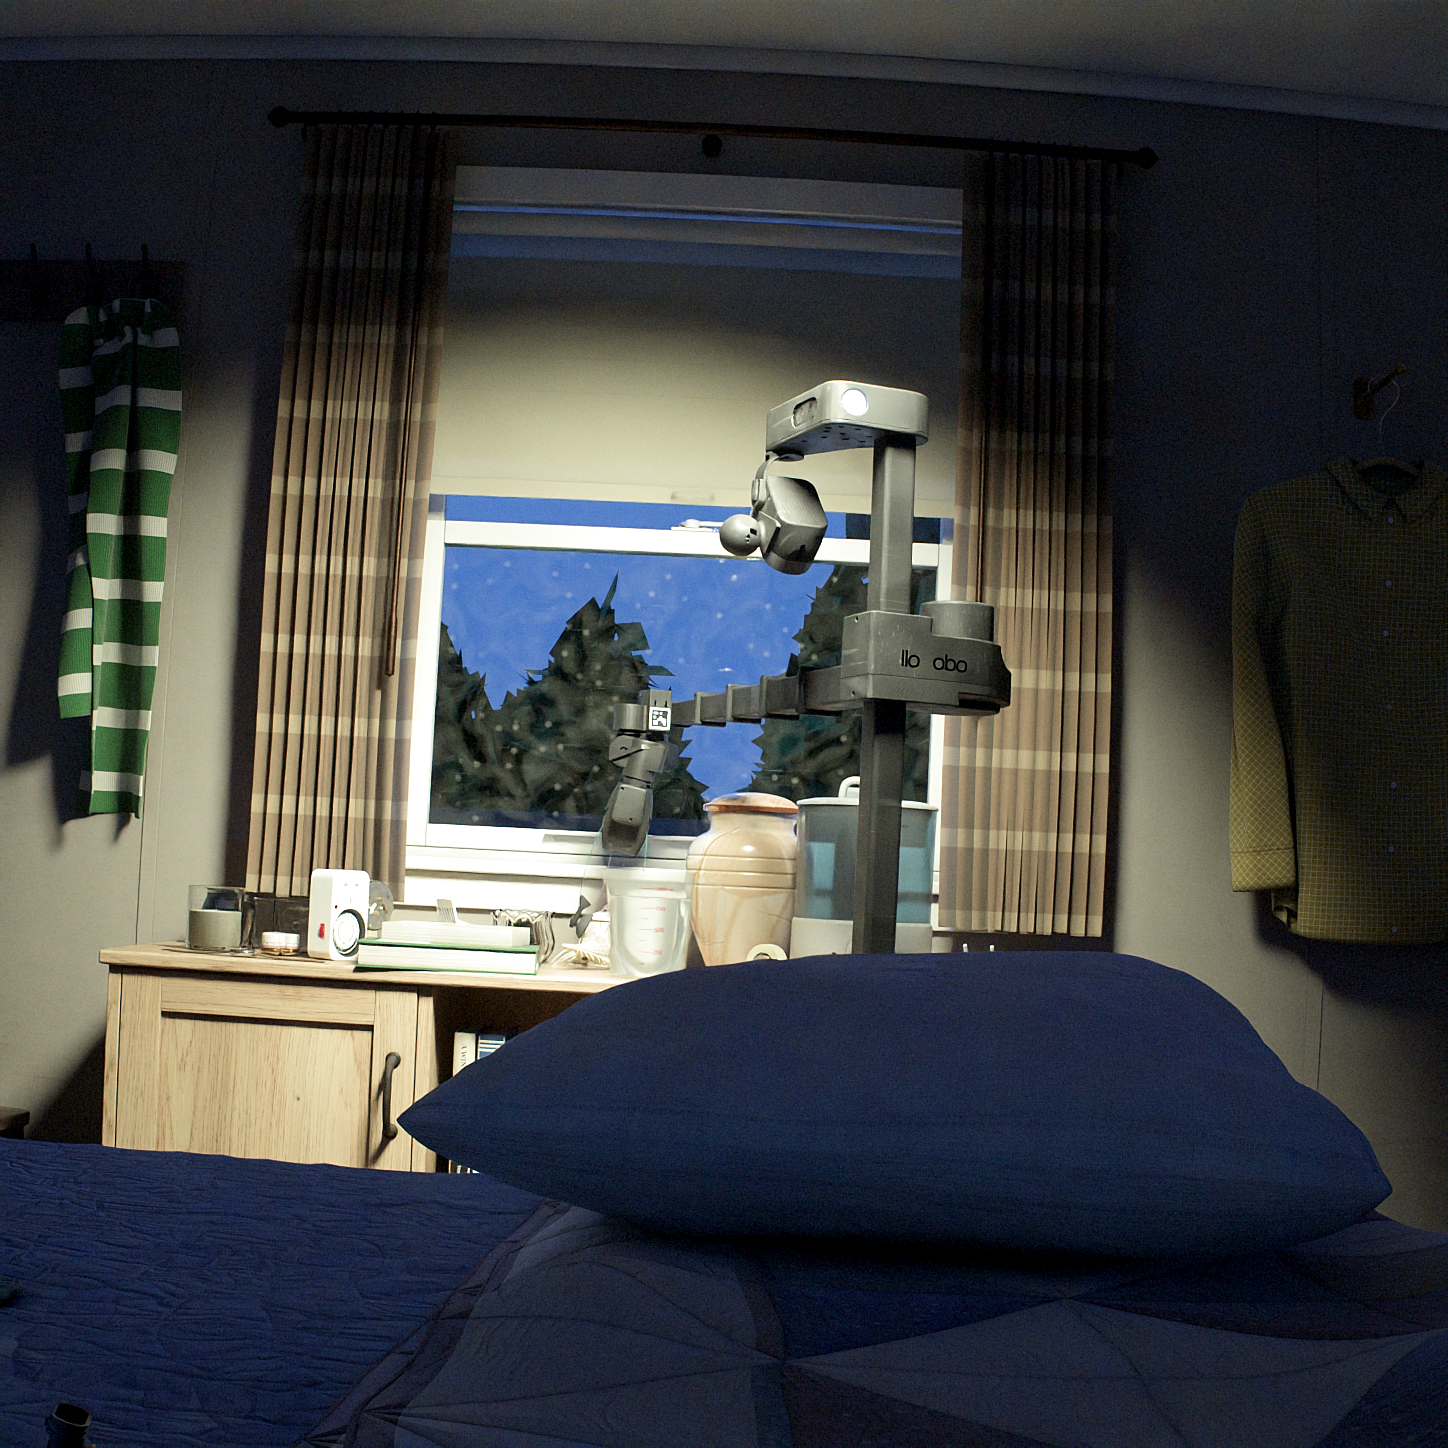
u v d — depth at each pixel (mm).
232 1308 991
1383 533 2818
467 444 2946
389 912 2725
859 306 2970
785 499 2165
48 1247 1105
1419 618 2826
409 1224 1266
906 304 2972
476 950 2479
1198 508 2927
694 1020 957
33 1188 1289
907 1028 946
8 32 2936
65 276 2918
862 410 2062
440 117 2872
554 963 2830
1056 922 2797
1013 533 2823
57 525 2911
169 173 2949
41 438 2919
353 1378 867
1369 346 2947
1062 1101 869
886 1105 886
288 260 2941
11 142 2951
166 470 2824
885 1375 692
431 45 2955
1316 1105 859
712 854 2650
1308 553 2828
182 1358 884
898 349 2964
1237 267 2953
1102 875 2794
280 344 2932
